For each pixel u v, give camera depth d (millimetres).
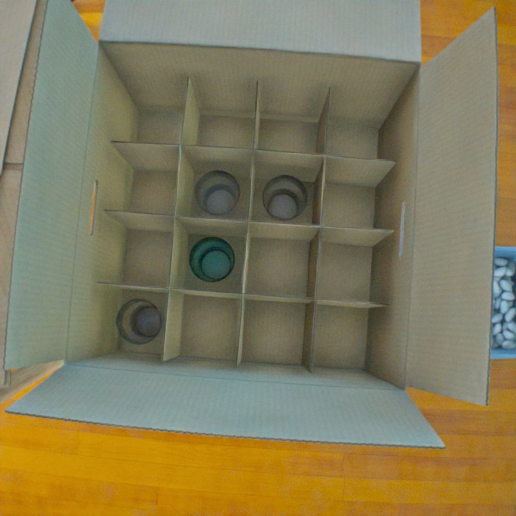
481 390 723
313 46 973
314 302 1062
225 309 1267
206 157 1149
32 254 781
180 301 1217
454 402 1634
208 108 1281
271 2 991
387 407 841
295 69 1043
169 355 1112
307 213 1281
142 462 1624
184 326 1263
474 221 773
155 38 974
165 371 972
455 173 835
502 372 1640
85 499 1615
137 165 1247
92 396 795
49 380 847
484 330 729
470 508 1610
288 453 1625
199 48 985
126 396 809
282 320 1265
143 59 1042
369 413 812
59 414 715
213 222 1101
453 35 1717
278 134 1295
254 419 763
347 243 1257
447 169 860
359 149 1293
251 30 978
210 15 983
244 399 837
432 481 1617
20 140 810
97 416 724
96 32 1720
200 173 1284
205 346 1260
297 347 1260
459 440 1626
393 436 729
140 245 1278
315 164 1141
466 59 821
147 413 752
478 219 764
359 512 1611
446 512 1610
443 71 892
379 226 1255
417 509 1611
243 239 1278
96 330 1116
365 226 1279
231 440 1628
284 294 1269
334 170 1173
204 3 988
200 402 811
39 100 759
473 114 796
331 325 1263
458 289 799
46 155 802
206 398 829
